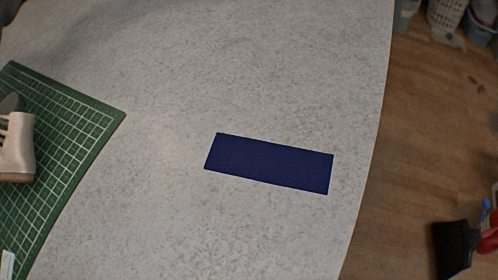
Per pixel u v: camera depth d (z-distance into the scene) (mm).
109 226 420
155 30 656
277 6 678
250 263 391
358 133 488
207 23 654
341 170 455
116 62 608
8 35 776
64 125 523
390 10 673
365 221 1224
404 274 1089
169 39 633
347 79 549
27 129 429
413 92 1575
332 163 461
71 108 544
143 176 463
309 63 572
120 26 682
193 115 519
